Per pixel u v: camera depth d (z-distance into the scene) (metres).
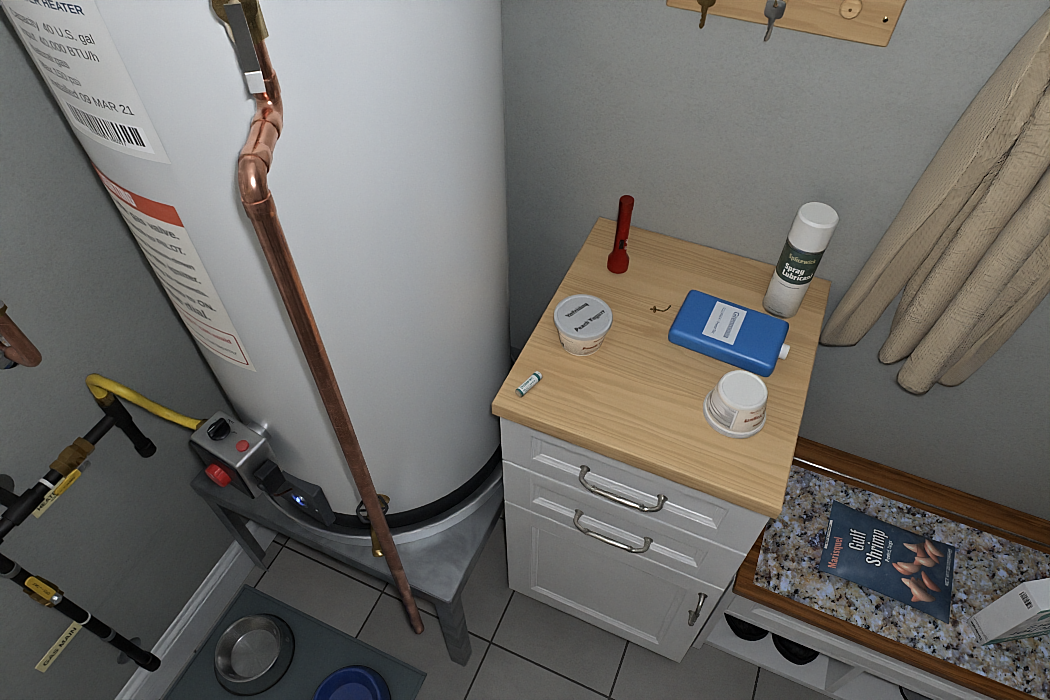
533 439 1.095
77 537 1.241
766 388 0.974
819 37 0.930
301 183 0.724
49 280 1.033
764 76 0.997
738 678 1.634
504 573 1.796
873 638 1.251
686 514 1.073
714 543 1.097
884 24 0.873
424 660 1.658
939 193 0.907
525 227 1.416
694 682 1.628
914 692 1.506
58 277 1.046
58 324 1.071
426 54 0.699
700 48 1.006
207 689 1.613
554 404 1.030
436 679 1.631
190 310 0.934
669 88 1.070
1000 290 0.946
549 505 1.251
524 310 1.613
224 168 0.700
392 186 0.774
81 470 1.088
